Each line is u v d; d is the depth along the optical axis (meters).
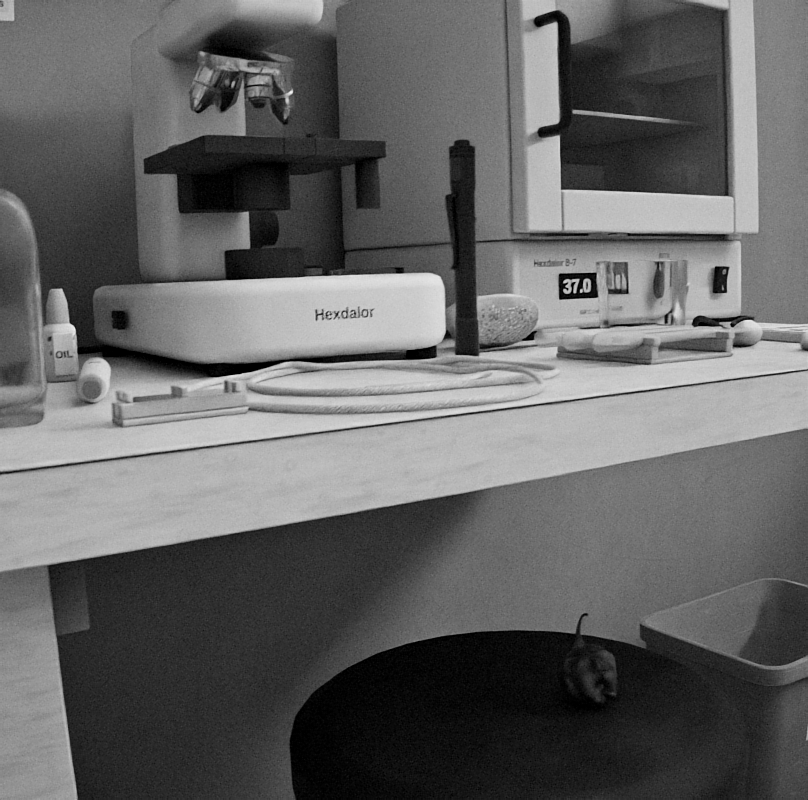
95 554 0.363
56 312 0.629
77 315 0.936
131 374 0.670
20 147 0.888
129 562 0.989
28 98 0.886
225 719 1.064
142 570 0.997
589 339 0.661
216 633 1.049
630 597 1.384
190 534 0.383
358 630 1.145
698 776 0.633
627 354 0.633
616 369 0.597
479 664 0.819
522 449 0.468
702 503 1.445
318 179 1.058
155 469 0.373
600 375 0.567
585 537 1.323
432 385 0.517
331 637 1.127
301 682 1.111
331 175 1.066
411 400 0.485
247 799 1.089
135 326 0.729
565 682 0.731
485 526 1.229
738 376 0.547
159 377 0.642
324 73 1.047
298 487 0.406
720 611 1.388
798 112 1.482
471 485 0.454
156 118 0.804
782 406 0.572
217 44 0.750
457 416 0.446
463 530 1.212
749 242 1.445
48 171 0.905
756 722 1.144
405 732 0.700
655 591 1.411
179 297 0.629
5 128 0.879
